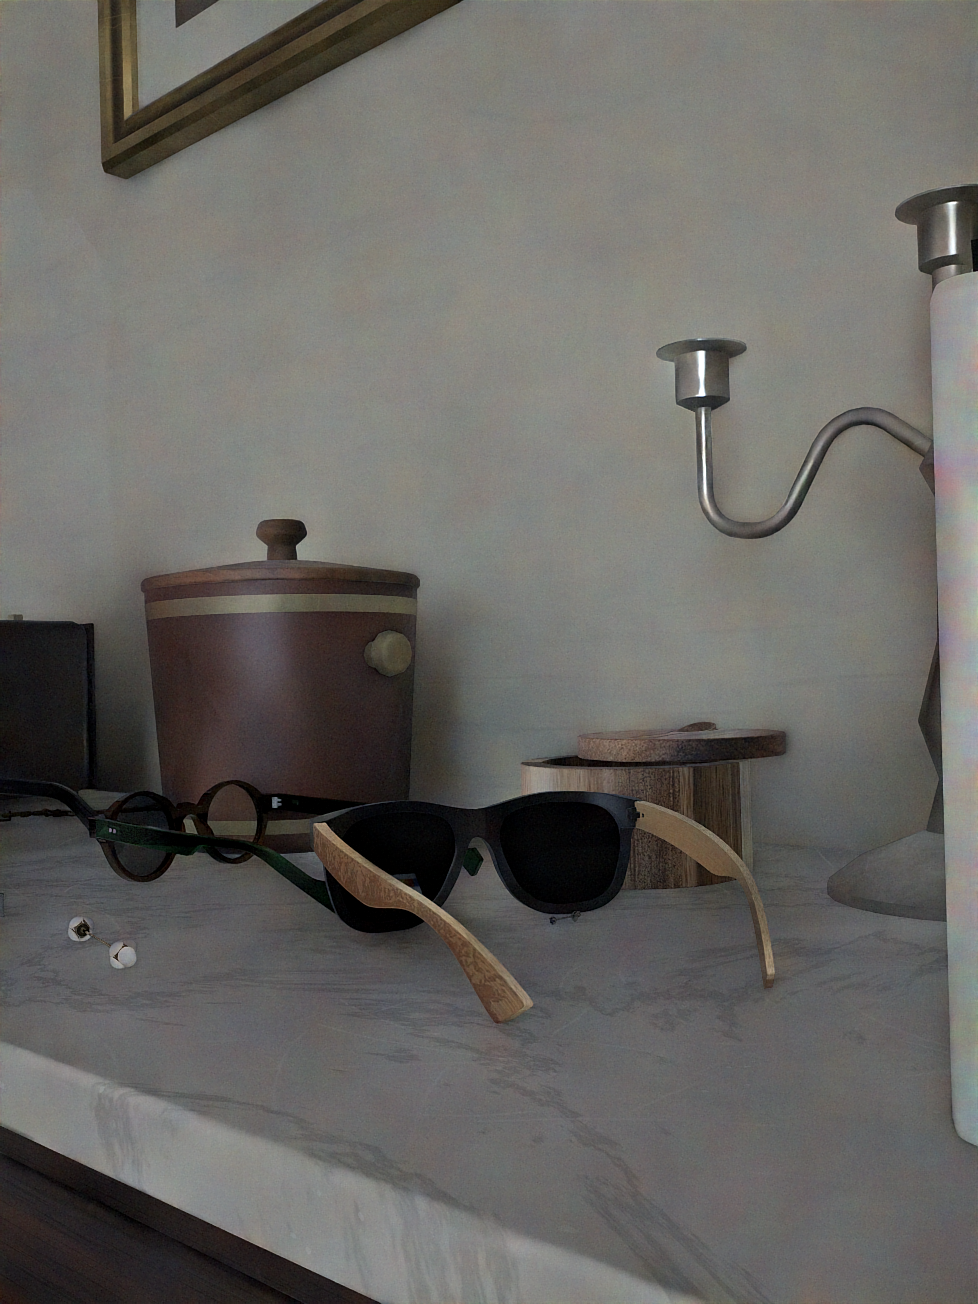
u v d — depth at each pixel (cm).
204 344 109.4
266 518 103.7
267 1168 26.2
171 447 113.0
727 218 73.9
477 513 87.6
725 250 74.0
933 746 51.8
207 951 45.4
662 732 64.8
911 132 66.3
